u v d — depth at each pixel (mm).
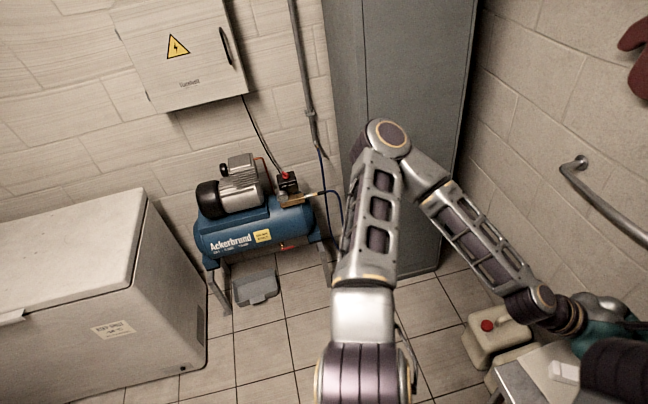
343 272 578
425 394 1611
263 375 1781
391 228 630
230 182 1621
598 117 964
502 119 1404
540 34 1090
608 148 958
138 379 1759
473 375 1636
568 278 1245
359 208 635
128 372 1692
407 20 1060
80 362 1550
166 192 1837
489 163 1578
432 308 1906
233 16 1359
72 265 1325
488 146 1552
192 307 1849
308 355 1822
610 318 687
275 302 2072
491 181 1600
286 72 1552
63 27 1258
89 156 1611
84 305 1298
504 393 826
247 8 1350
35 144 1515
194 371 1845
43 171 1607
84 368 1590
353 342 534
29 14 1223
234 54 1328
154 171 1740
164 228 1750
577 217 1134
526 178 1351
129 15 1164
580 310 695
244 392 1735
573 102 1033
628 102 881
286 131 1746
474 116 1602
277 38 1449
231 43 1300
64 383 1641
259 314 2031
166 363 1704
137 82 1443
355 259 578
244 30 1402
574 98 1025
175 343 1599
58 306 1276
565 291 1277
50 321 1319
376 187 666
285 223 1720
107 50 1336
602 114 950
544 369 829
